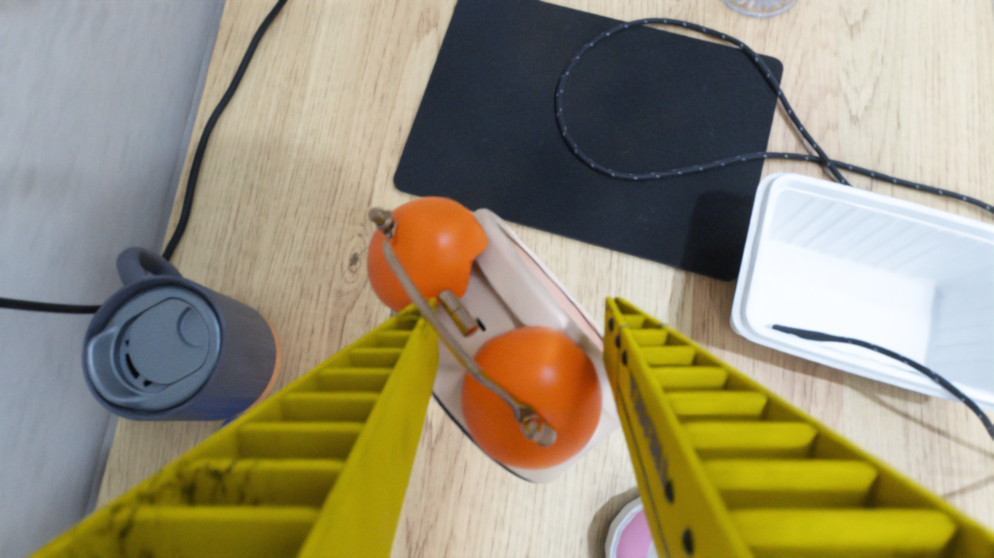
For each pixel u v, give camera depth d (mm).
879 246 428
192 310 364
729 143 481
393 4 525
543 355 143
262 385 410
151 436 442
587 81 497
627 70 499
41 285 389
